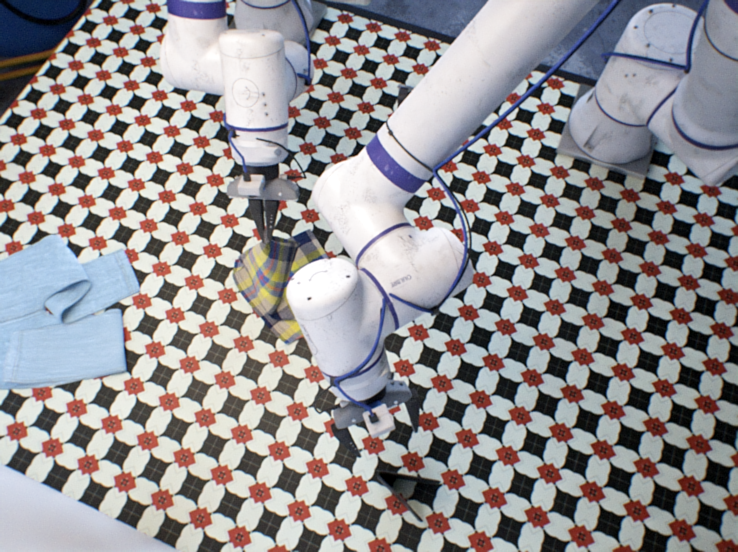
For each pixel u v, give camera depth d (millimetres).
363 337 747
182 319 1192
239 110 886
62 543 762
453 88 707
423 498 1055
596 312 1186
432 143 743
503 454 1082
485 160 1329
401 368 1147
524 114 1376
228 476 1075
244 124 894
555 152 1334
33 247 1254
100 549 813
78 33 1489
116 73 1439
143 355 1165
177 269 1235
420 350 1160
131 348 1171
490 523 1038
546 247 1243
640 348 1156
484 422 1105
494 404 1118
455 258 775
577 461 1076
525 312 1188
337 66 1439
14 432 1111
